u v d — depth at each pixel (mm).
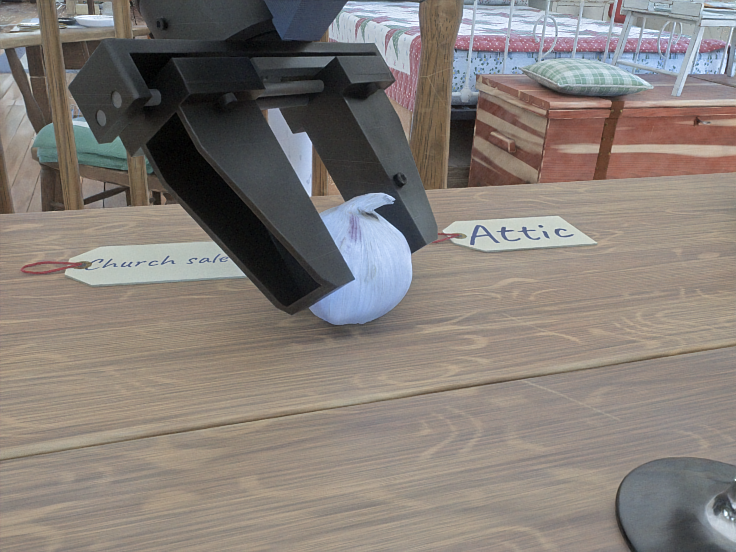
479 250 338
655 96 2106
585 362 250
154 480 184
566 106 1948
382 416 214
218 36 239
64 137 438
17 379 222
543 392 231
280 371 234
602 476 195
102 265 299
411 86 2487
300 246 221
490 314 279
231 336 253
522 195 422
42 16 420
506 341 260
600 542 172
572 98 2001
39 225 339
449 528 174
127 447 195
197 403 215
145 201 464
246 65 231
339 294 243
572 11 4170
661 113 2063
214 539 167
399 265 250
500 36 2489
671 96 2121
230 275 297
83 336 248
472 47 2417
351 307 246
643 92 2161
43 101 2085
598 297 299
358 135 280
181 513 174
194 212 225
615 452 204
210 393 221
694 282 318
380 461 195
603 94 2037
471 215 384
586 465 198
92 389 219
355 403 222
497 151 2264
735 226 391
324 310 249
